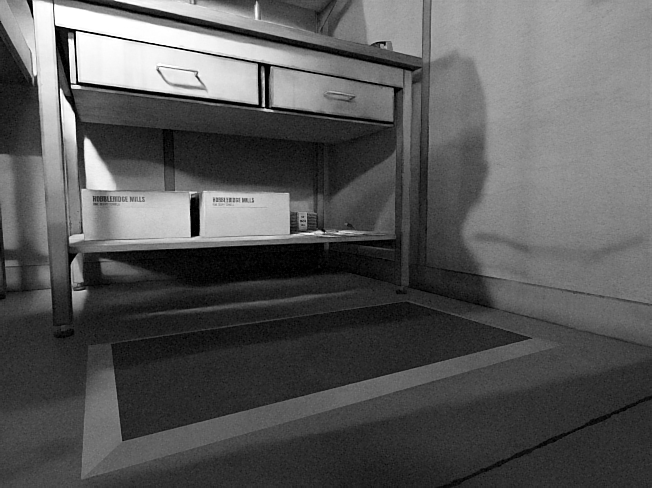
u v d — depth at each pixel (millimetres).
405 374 748
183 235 1331
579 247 1036
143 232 1277
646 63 892
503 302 1239
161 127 1441
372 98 1370
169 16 1043
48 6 931
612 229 967
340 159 2058
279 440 547
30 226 1573
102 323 1119
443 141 1432
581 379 741
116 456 504
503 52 1205
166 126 1424
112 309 1279
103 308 1292
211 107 1165
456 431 568
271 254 2053
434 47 1450
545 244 1116
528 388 705
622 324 954
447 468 486
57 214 970
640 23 899
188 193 1328
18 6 1504
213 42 1109
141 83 1035
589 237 1014
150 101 1100
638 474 475
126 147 1709
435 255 1493
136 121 1344
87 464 494
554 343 936
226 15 1091
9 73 1309
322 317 1141
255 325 1062
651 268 901
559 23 1056
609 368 793
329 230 1802
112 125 1679
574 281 1051
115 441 531
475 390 697
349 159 1983
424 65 1494
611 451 520
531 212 1149
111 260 1715
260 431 569
